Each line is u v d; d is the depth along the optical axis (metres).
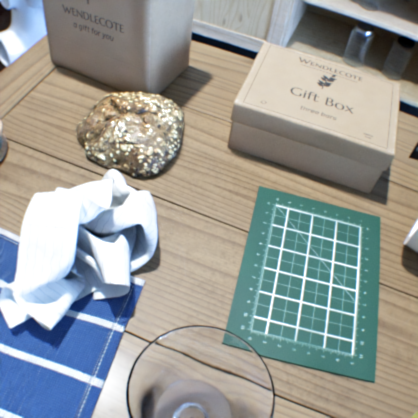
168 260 0.418
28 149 0.482
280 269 0.421
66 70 0.568
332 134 0.446
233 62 0.612
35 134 0.496
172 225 0.441
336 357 0.374
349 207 0.478
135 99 0.483
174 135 0.480
